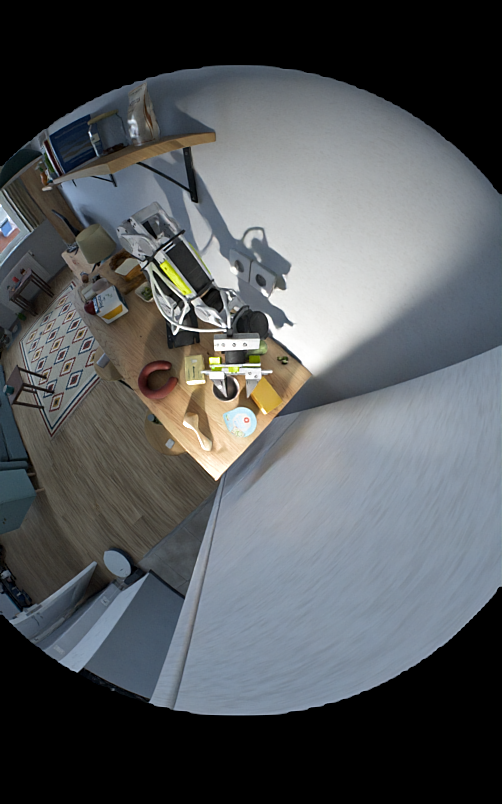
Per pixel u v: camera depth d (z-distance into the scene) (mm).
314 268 304
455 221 71
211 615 160
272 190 217
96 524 1230
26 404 1220
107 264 723
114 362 616
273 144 135
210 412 579
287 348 616
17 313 1642
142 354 623
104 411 1478
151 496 1323
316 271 306
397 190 101
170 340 625
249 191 242
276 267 370
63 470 1331
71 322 1703
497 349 90
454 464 98
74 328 1681
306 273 327
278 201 230
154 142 129
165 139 133
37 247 1331
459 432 111
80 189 568
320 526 196
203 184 275
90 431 1432
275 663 52
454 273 121
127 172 322
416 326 227
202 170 239
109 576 1092
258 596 155
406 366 297
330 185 156
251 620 122
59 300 1799
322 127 75
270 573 182
